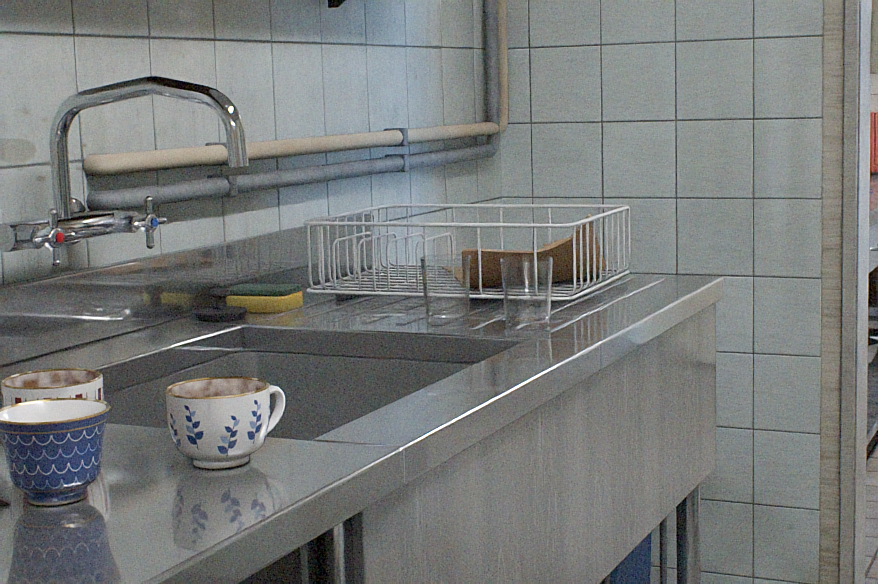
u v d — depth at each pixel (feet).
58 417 3.636
